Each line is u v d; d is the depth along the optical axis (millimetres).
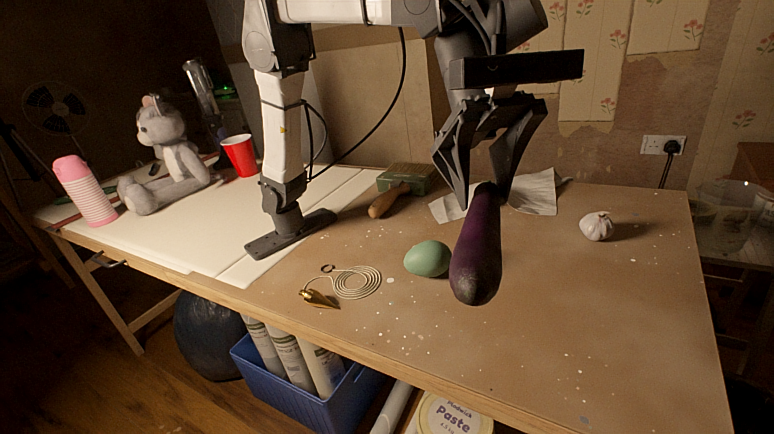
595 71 1535
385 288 578
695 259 525
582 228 596
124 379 1473
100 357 1606
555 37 1546
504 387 401
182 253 782
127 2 2692
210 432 1211
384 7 416
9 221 2317
